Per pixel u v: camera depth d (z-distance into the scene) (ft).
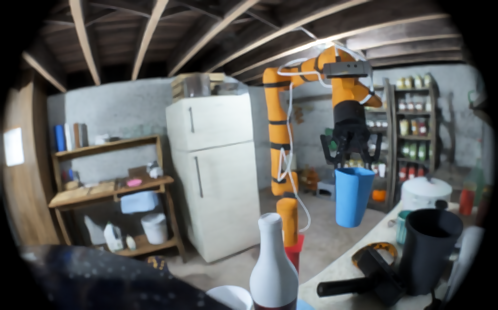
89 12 2.524
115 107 6.456
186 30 4.923
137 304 0.237
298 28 4.610
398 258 1.635
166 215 7.397
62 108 5.348
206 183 6.005
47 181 4.576
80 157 5.902
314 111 11.767
